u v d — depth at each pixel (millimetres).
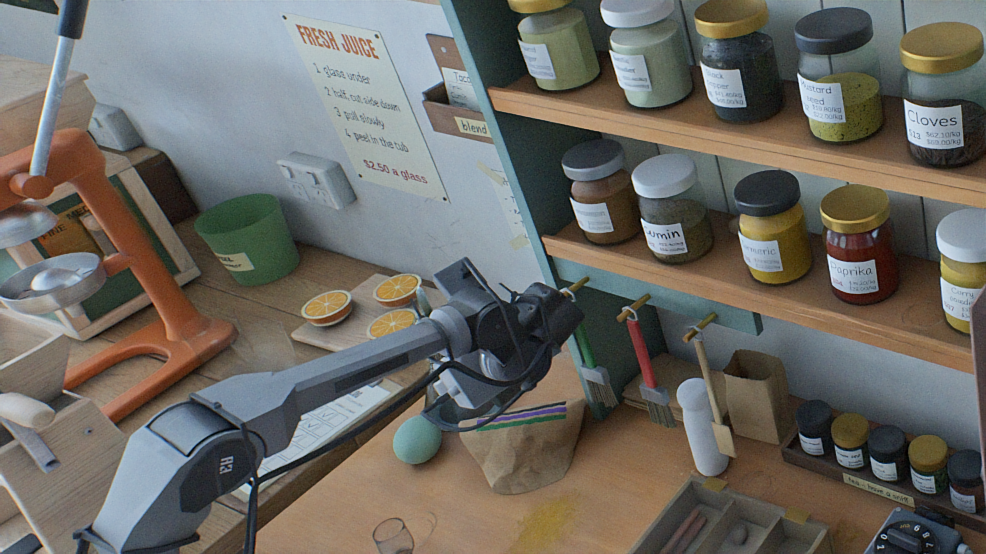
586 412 1541
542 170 1323
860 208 1110
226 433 952
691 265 1264
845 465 1359
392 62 1571
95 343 1853
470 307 1152
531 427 1434
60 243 1790
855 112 1014
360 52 1596
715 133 1069
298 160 1835
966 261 1034
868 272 1126
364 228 1902
